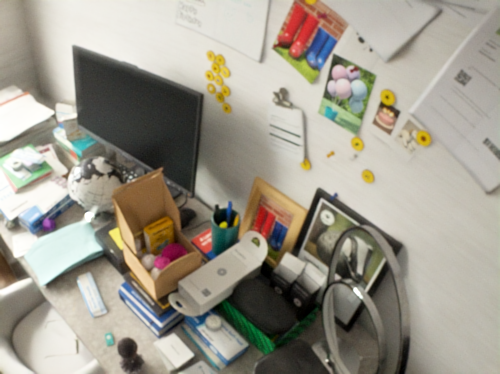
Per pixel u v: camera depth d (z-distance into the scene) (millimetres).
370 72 709
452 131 641
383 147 788
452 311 852
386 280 980
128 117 1188
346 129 831
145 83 1061
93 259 1263
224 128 1146
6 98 1681
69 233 1290
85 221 1332
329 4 675
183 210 1345
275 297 1010
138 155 1253
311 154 957
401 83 672
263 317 984
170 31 1069
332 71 775
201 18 952
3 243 1727
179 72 1149
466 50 536
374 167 834
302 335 1101
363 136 812
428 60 603
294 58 828
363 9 634
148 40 1164
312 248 1082
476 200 674
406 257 892
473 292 779
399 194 819
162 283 1047
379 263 941
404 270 916
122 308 1156
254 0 804
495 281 720
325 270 1079
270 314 982
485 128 589
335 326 1115
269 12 798
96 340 1093
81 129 1401
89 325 1121
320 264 1084
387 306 1023
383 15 615
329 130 874
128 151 1278
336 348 1030
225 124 1133
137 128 1187
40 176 1408
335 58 750
